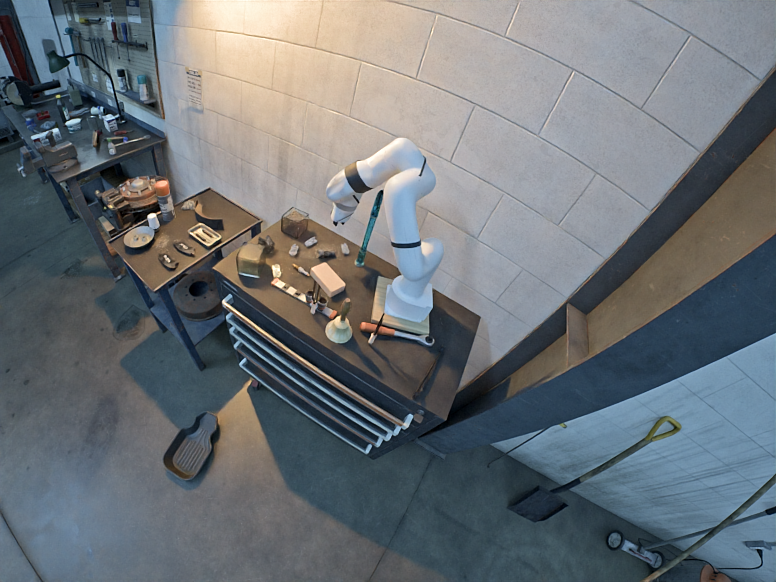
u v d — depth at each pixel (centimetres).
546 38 52.0
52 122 145.3
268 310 87.6
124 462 113.3
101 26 123.9
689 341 40.6
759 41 27.4
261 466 135.0
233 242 188.6
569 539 133.6
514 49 57.6
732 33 29.6
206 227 125.3
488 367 131.5
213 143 139.7
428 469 153.9
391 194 62.6
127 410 130.3
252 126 119.0
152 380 146.0
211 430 137.1
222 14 88.3
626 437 106.8
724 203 41.5
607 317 72.8
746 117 34.0
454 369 88.0
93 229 146.1
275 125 112.5
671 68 40.3
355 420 98.7
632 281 67.9
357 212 119.1
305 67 89.5
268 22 83.4
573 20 46.2
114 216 111.9
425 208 101.8
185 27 99.9
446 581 112.7
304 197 129.5
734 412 68.4
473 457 163.7
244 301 93.2
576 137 62.4
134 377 143.2
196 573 92.5
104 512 94.9
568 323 80.0
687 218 52.5
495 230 92.2
